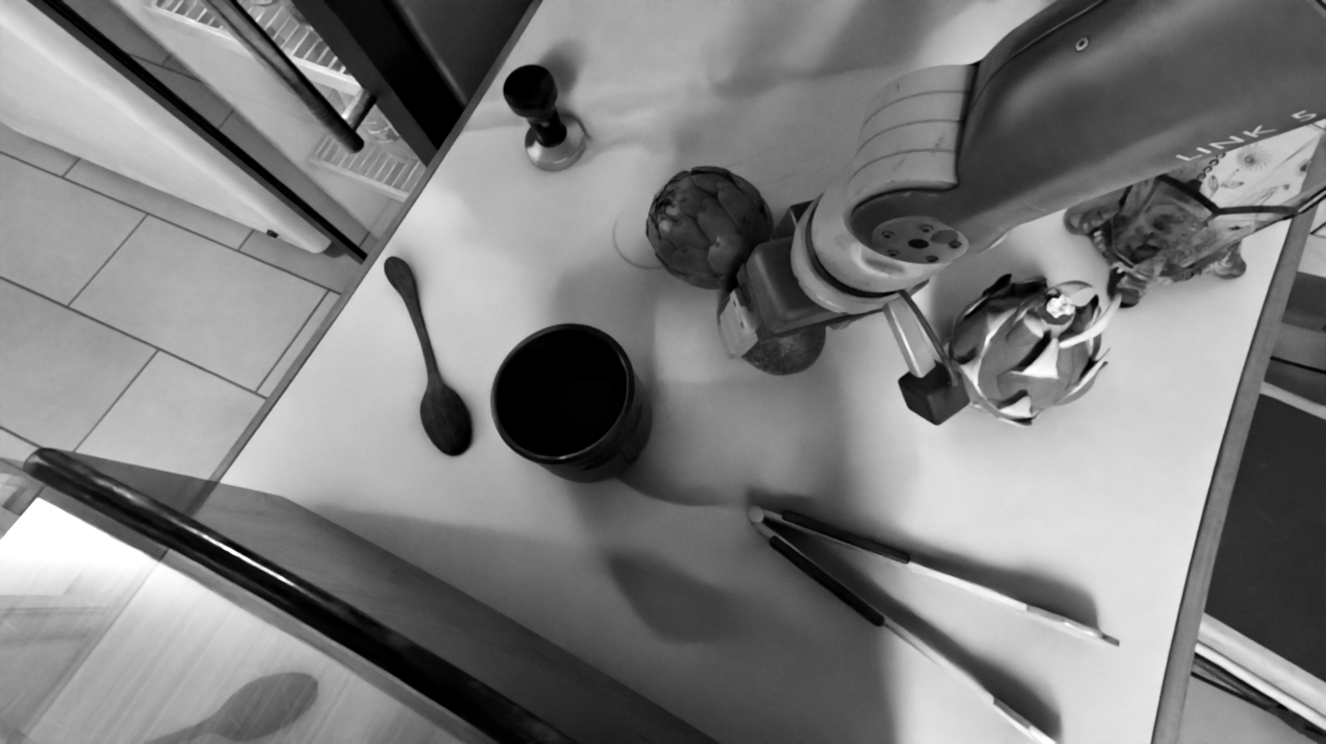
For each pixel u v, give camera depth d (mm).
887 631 482
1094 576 476
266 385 1720
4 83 1558
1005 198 251
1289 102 191
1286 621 1025
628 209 642
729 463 540
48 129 1829
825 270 361
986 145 242
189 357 1783
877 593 491
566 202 656
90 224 1985
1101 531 485
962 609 480
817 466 528
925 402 359
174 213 1960
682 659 495
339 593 360
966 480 509
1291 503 1074
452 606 451
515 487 561
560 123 652
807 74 663
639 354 586
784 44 680
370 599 375
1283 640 1018
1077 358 436
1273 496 1079
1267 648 1017
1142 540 480
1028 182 241
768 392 556
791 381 556
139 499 384
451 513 562
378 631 338
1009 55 238
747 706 479
